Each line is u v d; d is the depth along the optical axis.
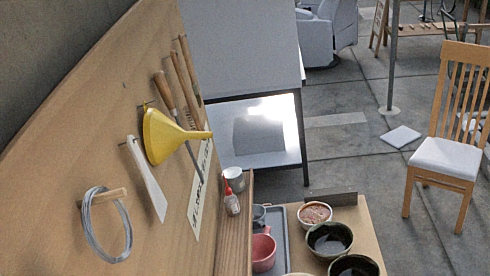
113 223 0.577
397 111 3.695
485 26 3.232
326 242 1.472
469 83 2.238
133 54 0.699
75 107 0.487
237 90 2.370
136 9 0.721
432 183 2.416
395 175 3.038
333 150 3.325
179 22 1.044
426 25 4.608
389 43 4.965
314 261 1.429
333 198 1.577
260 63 2.252
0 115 0.389
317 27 3.943
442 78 2.292
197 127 1.006
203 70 2.243
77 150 0.488
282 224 1.563
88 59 0.526
